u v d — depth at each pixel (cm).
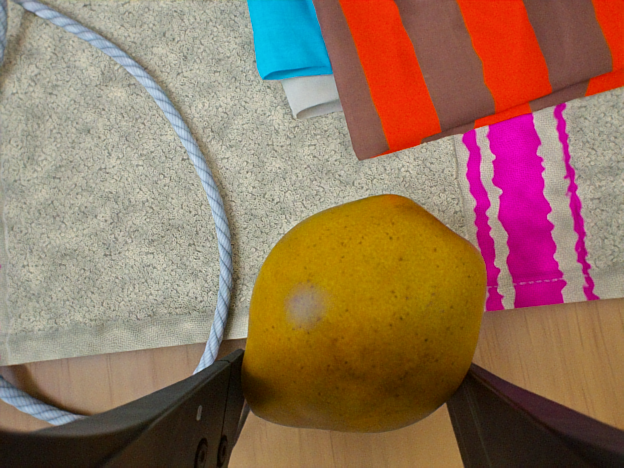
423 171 15.6
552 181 15.2
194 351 15.9
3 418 16.2
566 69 14.5
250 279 15.6
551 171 15.3
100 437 6.4
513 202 15.3
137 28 16.8
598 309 15.1
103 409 16.0
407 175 15.6
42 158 16.6
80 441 5.9
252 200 15.9
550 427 7.4
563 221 15.1
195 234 15.9
